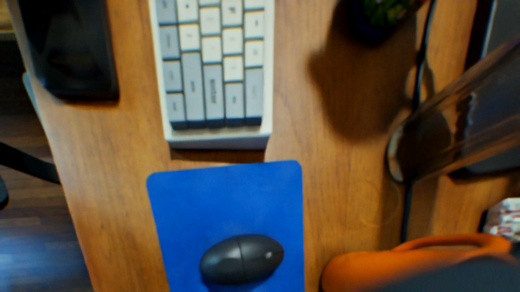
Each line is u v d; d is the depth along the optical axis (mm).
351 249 169
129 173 141
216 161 143
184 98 116
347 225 163
